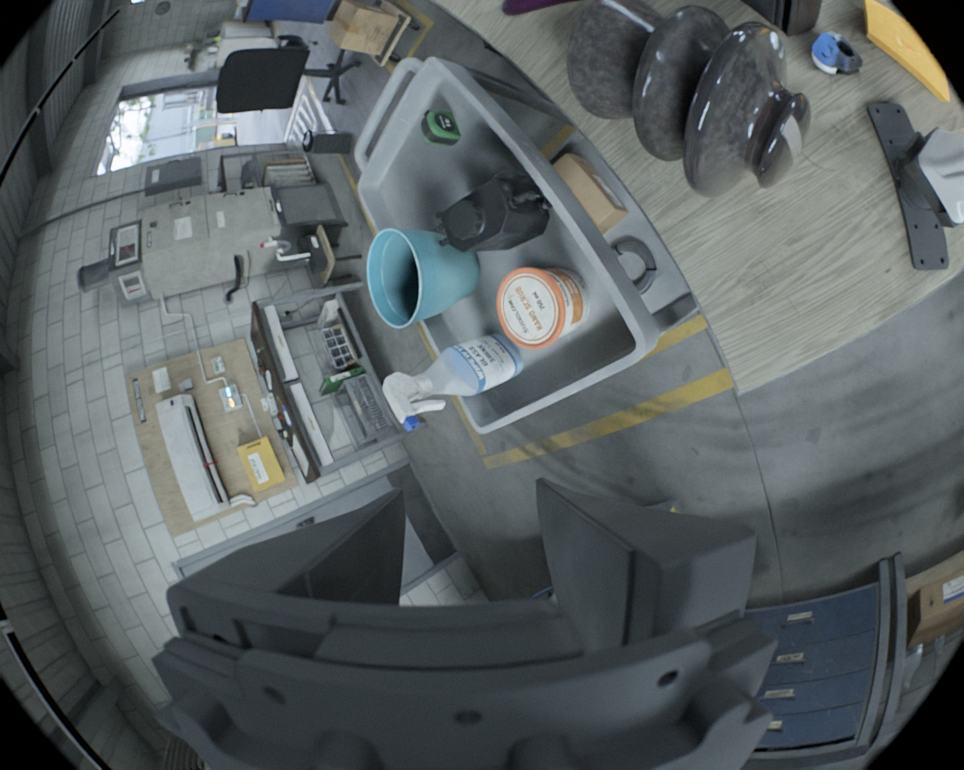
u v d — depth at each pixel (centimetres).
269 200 225.5
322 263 241.0
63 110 117.6
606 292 50.9
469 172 62.3
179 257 182.4
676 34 15.9
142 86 226.5
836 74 12.3
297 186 245.7
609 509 7.1
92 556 114.8
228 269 229.6
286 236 237.8
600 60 23.9
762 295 32.8
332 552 5.8
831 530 74.7
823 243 24.6
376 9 128.3
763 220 29.7
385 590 8.2
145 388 180.0
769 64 13.0
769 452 94.8
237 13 198.5
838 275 24.1
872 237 18.8
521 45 42.4
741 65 13.3
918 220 11.7
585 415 153.4
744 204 30.8
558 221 52.8
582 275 53.0
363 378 244.2
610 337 52.6
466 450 226.8
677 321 54.3
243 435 215.1
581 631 6.7
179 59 264.3
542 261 57.5
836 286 24.7
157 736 68.7
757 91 14.9
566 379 61.0
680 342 113.4
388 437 255.0
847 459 69.9
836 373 71.0
